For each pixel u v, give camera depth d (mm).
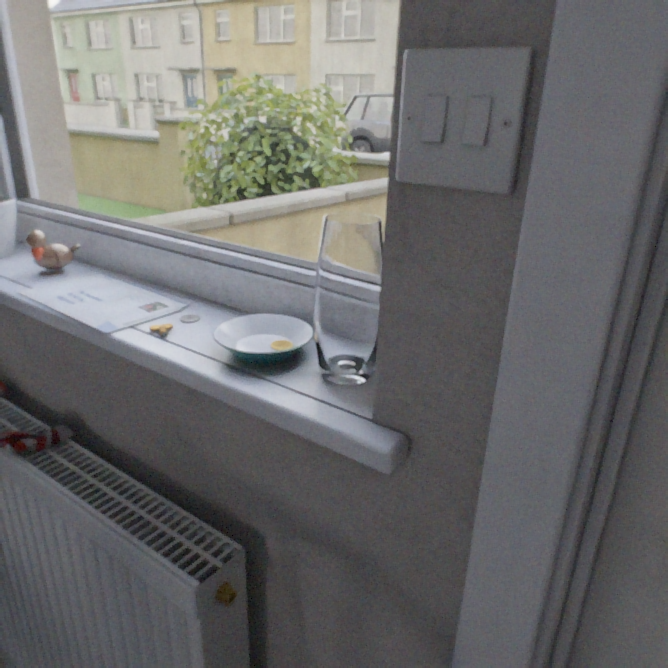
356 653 615
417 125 384
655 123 301
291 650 690
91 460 763
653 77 293
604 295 340
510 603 451
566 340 361
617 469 433
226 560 628
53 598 844
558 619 481
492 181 366
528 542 424
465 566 488
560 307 357
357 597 586
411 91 380
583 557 463
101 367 757
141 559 619
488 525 441
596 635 521
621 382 404
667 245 361
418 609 538
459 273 409
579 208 333
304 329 635
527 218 353
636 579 481
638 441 445
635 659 504
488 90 350
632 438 448
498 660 476
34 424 848
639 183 312
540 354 374
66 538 734
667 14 282
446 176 383
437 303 427
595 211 329
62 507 708
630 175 313
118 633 737
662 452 437
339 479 548
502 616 460
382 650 588
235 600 635
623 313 349
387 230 433
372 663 604
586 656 534
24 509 804
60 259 853
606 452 425
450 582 503
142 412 729
